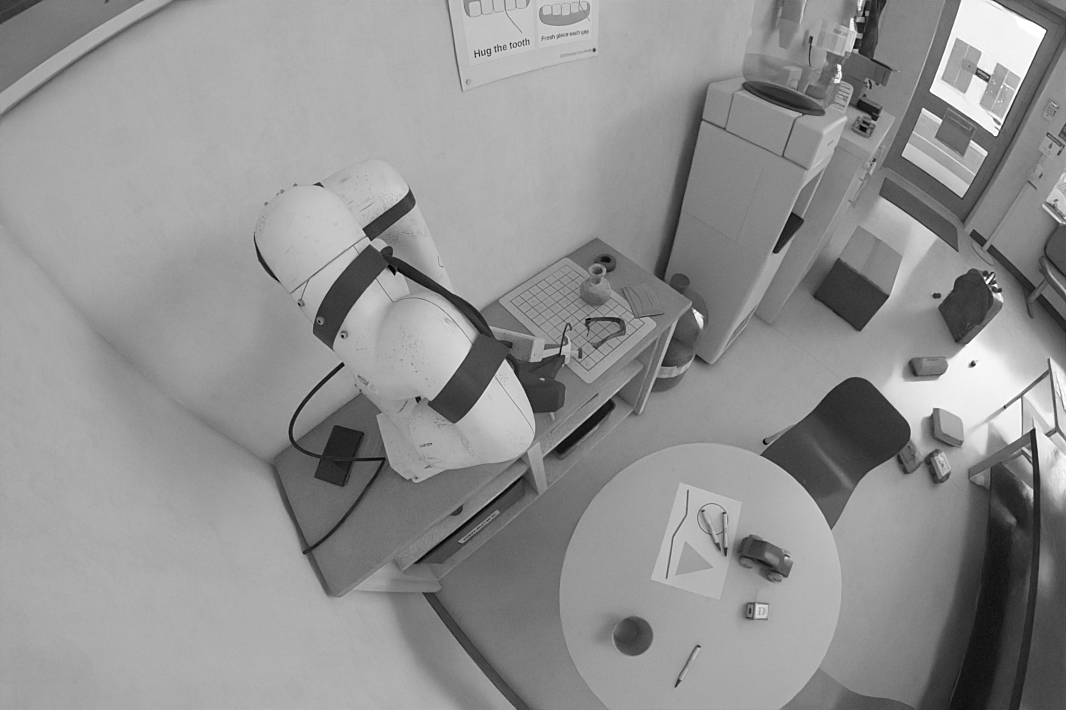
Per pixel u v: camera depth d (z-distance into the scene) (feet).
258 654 0.816
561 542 3.582
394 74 1.312
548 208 2.592
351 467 2.026
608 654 1.790
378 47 1.182
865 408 2.651
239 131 0.997
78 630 0.241
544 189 2.442
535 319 2.685
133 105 0.600
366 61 1.190
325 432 2.164
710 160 3.090
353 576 1.657
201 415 1.483
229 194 1.109
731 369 4.786
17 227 0.384
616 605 1.969
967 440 3.822
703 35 2.420
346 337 0.833
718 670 1.673
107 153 0.604
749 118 2.553
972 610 2.334
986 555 2.363
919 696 1.922
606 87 2.191
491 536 3.475
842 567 3.159
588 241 3.212
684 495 2.368
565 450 3.664
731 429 4.278
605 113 2.349
